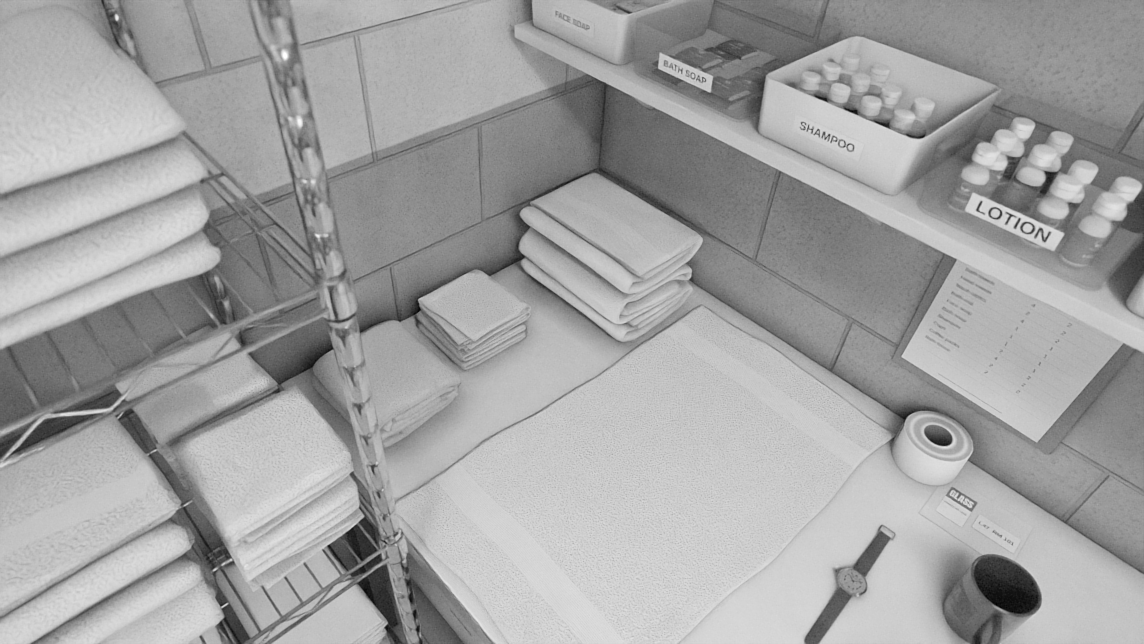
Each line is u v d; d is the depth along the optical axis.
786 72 0.888
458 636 1.563
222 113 0.915
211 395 0.896
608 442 1.139
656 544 1.013
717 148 1.253
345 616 1.114
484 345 1.237
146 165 0.512
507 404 1.192
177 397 0.893
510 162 1.322
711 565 0.993
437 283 1.360
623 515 1.044
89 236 0.514
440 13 1.056
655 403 1.202
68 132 0.463
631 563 0.990
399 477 1.080
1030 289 0.724
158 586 0.716
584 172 1.488
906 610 0.963
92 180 0.494
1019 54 0.854
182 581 0.731
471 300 1.266
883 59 0.952
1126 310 0.687
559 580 0.968
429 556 0.989
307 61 0.956
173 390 0.901
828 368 1.287
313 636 1.090
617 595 0.956
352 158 1.084
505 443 1.127
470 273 1.319
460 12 1.078
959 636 0.937
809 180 0.858
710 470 1.109
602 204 1.325
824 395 1.231
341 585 1.148
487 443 1.124
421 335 1.301
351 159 1.084
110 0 0.744
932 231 0.773
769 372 1.265
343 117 1.037
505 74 1.203
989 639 0.865
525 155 1.340
